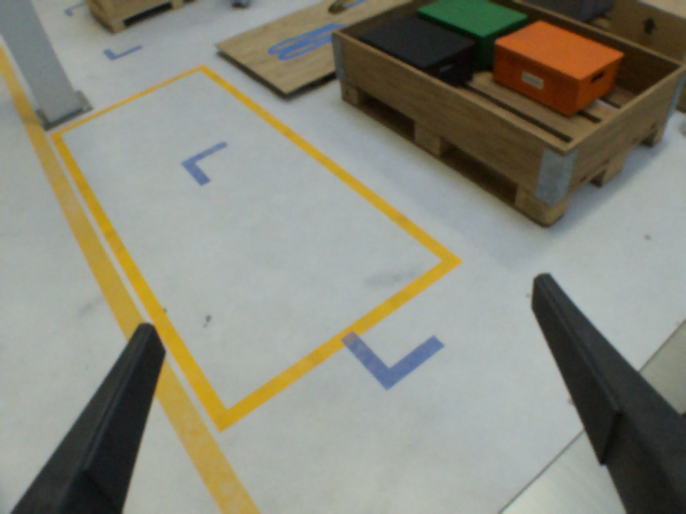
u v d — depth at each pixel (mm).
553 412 1312
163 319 1643
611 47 1974
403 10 2325
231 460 1312
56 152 2390
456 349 1469
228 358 1523
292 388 1437
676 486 75
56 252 1910
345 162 2090
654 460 80
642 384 94
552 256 1660
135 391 120
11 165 2367
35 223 2044
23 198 2171
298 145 2200
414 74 1877
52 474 93
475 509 1174
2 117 2721
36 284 1807
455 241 1746
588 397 103
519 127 1590
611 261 1622
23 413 1452
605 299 1528
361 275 1686
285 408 1398
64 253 1902
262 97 2504
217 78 2690
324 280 1688
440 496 1203
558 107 1935
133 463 113
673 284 1536
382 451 1292
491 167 1951
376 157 2093
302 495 1236
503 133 1663
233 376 1480
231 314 1631
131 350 126
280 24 2939
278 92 2521
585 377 104
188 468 1306
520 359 1426
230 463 1307
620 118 1613
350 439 1322
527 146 1605
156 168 2201
